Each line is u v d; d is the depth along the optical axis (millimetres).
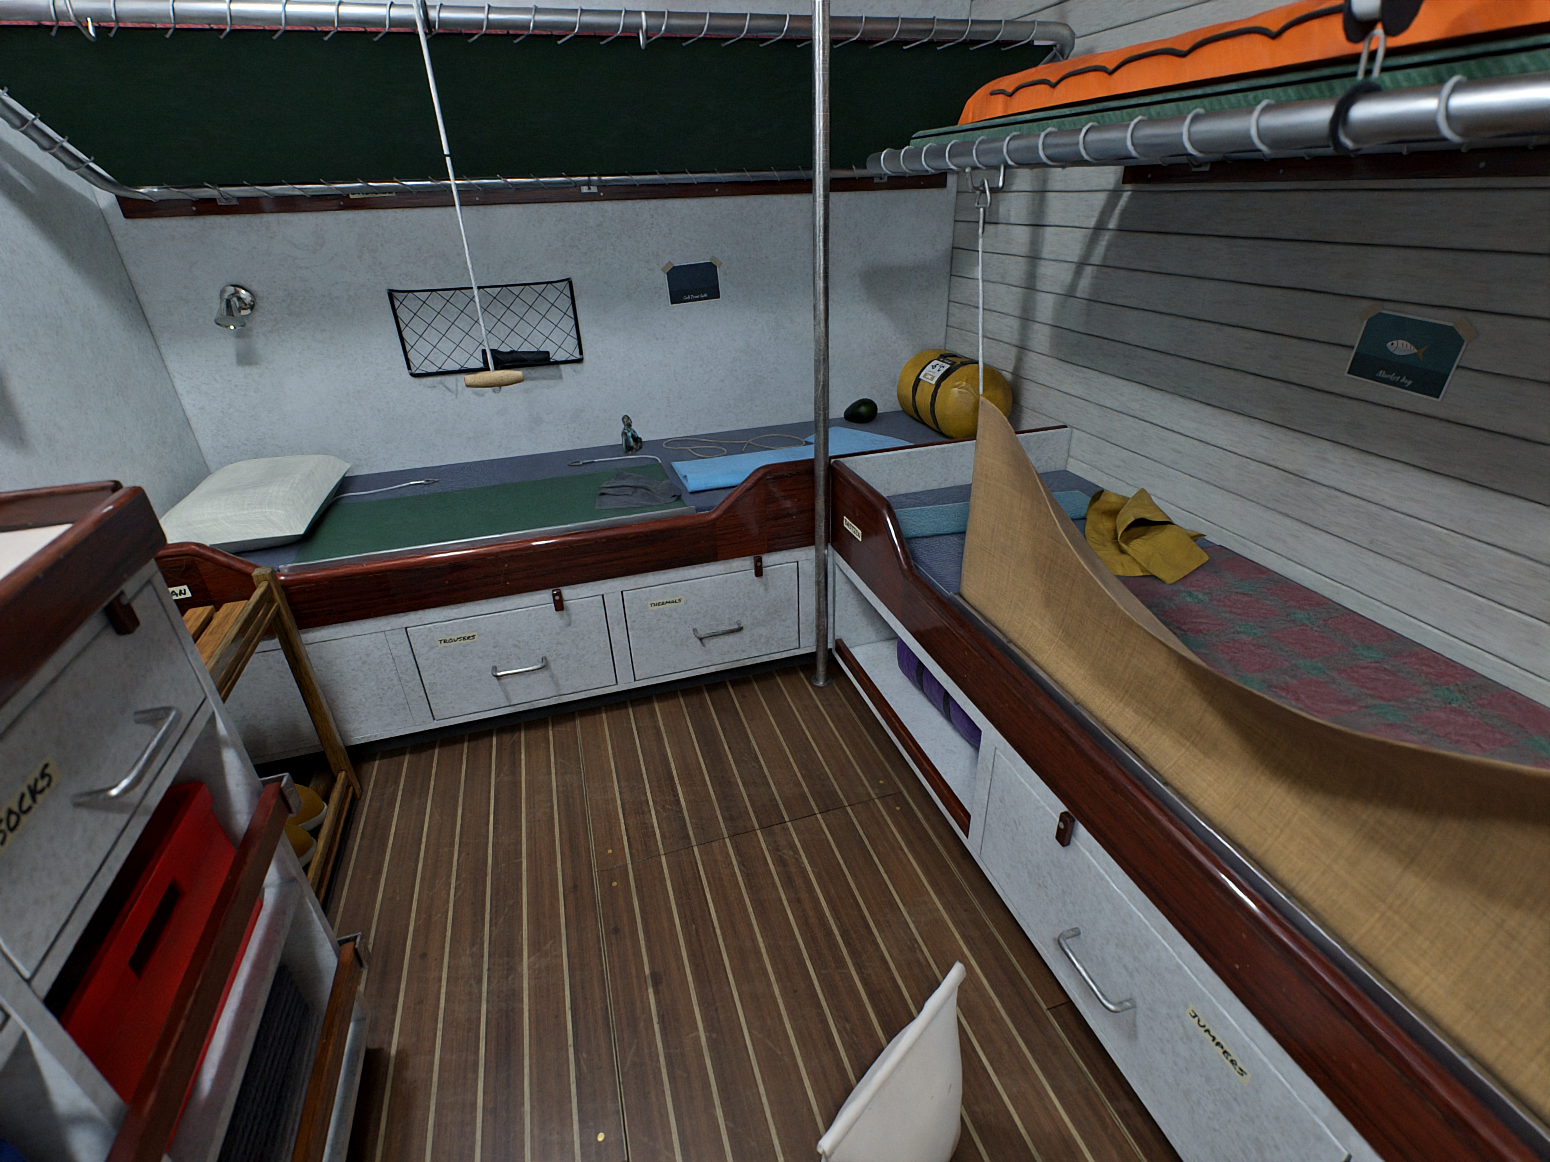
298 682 1442
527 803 1576
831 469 1683
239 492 1575
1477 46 534
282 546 1580
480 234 1841
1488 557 1042
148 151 1443
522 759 1700
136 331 1667
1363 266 1135
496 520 1667
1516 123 467
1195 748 867
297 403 1885
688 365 2138
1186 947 842
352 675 1584
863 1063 1090
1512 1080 574
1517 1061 573
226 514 1507
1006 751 1154
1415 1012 626
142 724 682
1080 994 1068
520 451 2104
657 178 1860
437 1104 1058
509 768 1674
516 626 1647
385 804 1586
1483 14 526
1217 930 786
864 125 1755
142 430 1622
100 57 1183
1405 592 1156
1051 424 1914
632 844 1468
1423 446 1098
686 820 1520
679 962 1241
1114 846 930
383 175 1659
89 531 618
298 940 985
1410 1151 619
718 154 1789
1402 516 1142
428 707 1671
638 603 1713
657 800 1572
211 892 804
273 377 1844
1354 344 1167
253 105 1352
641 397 2138
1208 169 1342
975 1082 1062
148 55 1194
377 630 1556
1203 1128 865
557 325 1986
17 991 499
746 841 1466
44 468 1295
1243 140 640
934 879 1373
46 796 553
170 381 1778
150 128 1374
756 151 1802
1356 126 552
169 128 1382
